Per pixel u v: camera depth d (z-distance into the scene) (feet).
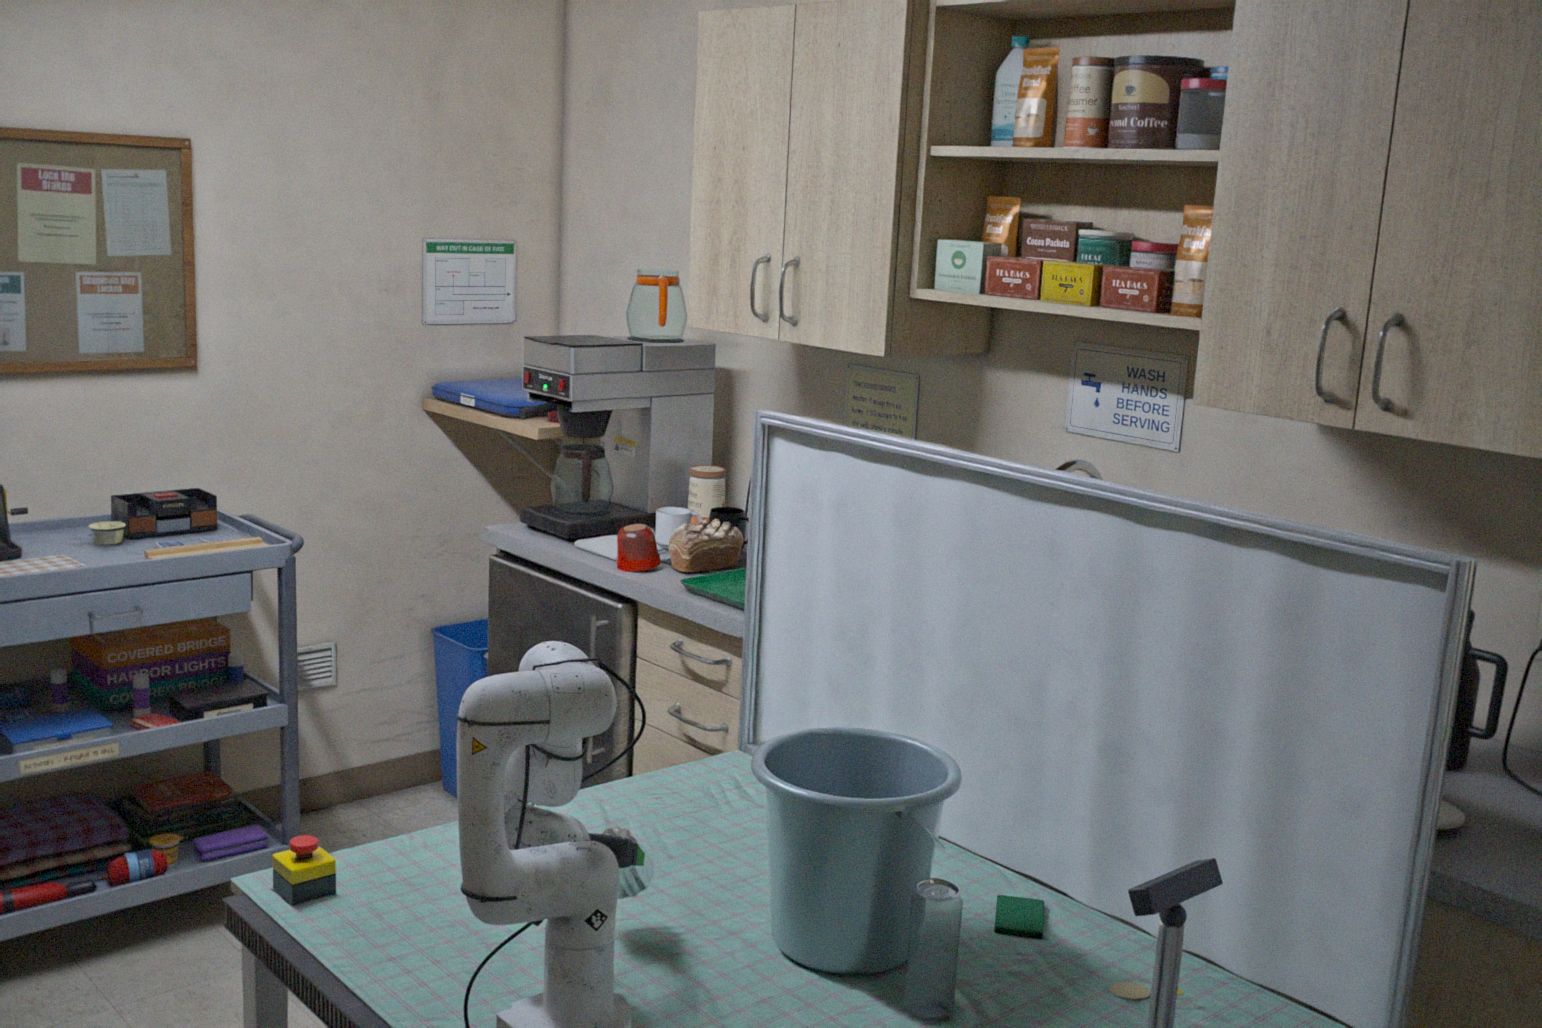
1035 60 9.675
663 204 13.430
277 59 12.520
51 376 11.820
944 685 8.237
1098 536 7.370
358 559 13.859
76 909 10.894
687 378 12.354
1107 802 7.488
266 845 12.047
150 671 11.773
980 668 8.028
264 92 12.500
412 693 14.500
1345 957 6.613
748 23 10.820
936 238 10.190
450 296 13.962
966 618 8.065
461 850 5.504
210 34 12.130
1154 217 9.660
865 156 10.105
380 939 6.928
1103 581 7.370
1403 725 6.287
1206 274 8.305
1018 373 10.680
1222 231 8.205
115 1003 10.650
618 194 13.900
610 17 13.724
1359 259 7.653
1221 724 6.967
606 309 14.215
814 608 8.994
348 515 13.711
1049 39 10.120
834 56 10.224
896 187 9.951
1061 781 7.711
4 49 11.180
